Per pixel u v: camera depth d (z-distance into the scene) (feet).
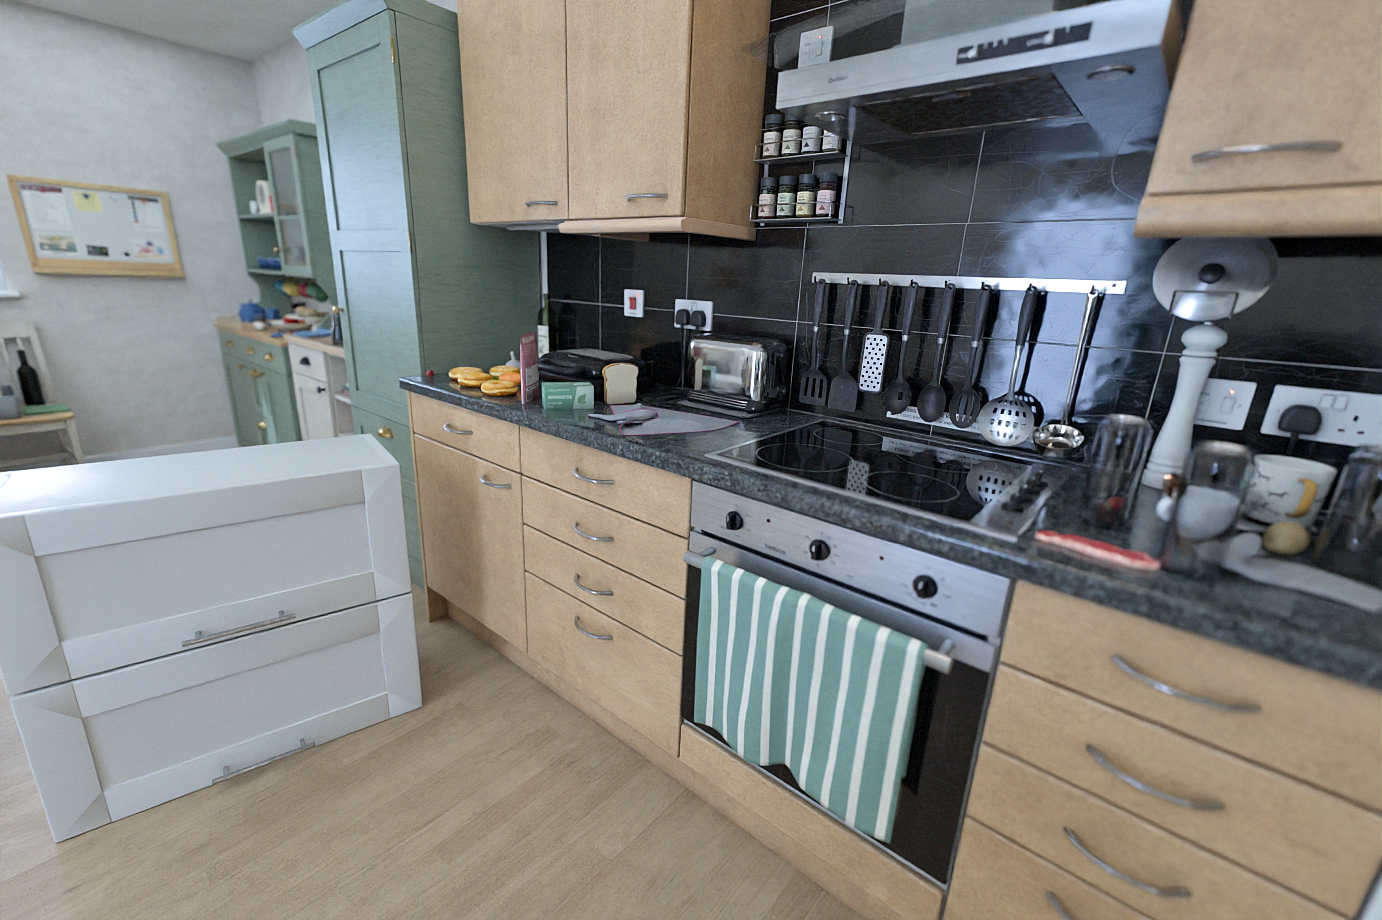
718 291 5.906
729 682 3.846
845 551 3.396
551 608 5.481
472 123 6.249
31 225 10.494
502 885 4.235
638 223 4.999
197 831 4.554
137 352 11.873
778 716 3.673
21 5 9.955
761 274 5.559
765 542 3.751
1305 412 3.392
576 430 4.648
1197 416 3.744
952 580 3.033
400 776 5.093
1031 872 3.068
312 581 5.014
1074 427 4.196
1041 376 4.264
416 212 6.311
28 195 10.398
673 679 4.572
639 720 4.947
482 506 5.932
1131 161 3.737
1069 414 4.200
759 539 3.777
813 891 4.286
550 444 5.008
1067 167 3.945
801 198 4.980
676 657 4.503
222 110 12.056
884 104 3.677
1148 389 3.895
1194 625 2.384
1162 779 2.616
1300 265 3.368
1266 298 3.476
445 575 6.759
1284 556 2.859
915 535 3.044
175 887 4.154
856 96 3.536
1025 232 4.161
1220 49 2.691
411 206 6.280
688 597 4.293
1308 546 2.989
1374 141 2.467
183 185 11.856
